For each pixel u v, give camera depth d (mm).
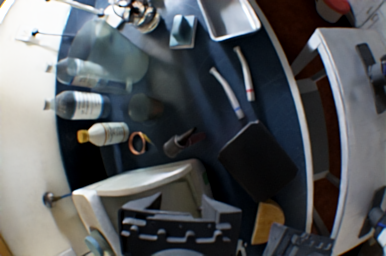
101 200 241
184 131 363
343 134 259
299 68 476
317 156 731
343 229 216
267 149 257
